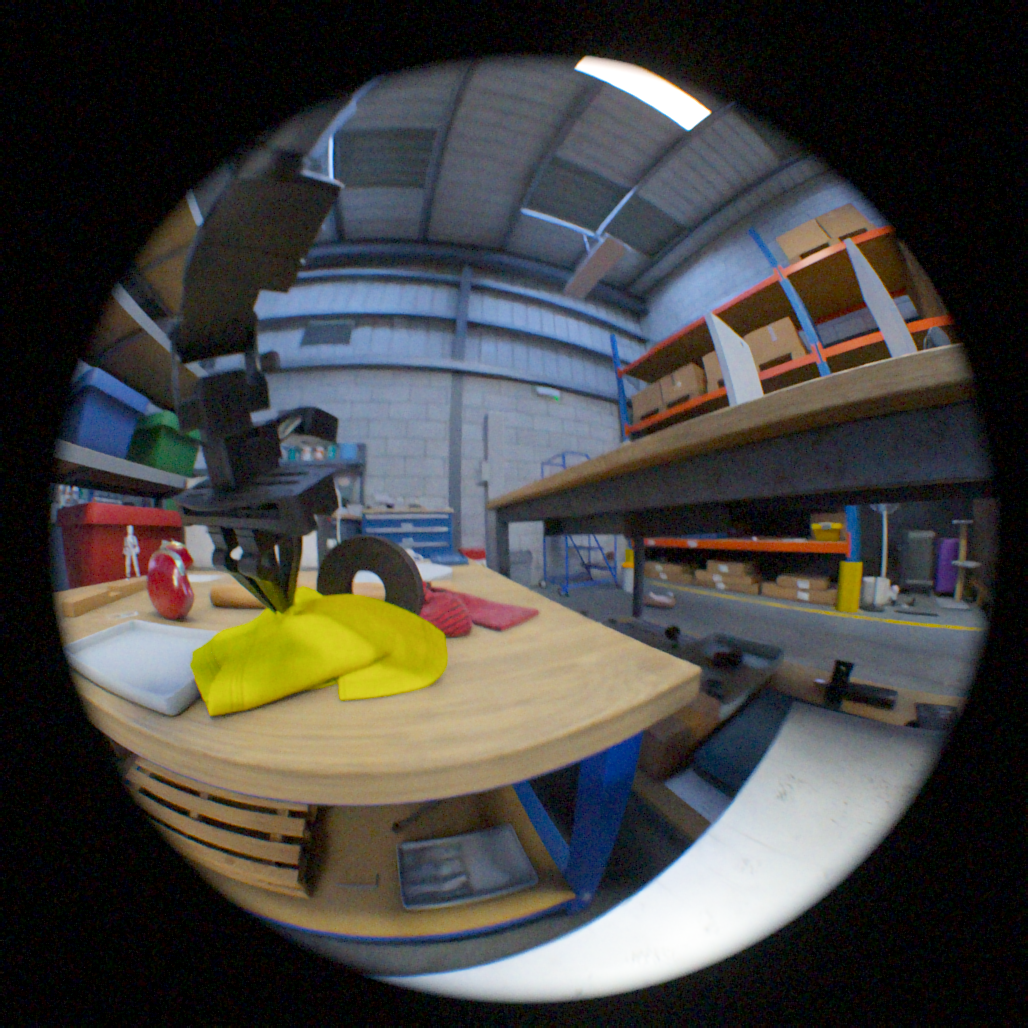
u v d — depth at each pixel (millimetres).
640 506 404
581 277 2866
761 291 1549
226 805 147
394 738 110
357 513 2449
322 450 2334
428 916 117
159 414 358
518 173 1746
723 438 231
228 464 100
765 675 536
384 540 232
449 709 143
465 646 242
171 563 163
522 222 2668
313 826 222
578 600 2641
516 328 3456
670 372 3585
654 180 1624
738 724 386
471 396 3114
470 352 3305
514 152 1390
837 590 1381
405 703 144
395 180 1562
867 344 759
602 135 1032
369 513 2345
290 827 176
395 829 274
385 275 2729
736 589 2321
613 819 179
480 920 123
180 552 400
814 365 1380
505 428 3273
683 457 317
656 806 301
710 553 3736
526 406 3385
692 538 2922
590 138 1108
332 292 2504
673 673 168
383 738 108
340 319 2602
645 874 243
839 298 1046
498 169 1658
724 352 402
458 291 3219
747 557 3129
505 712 142
